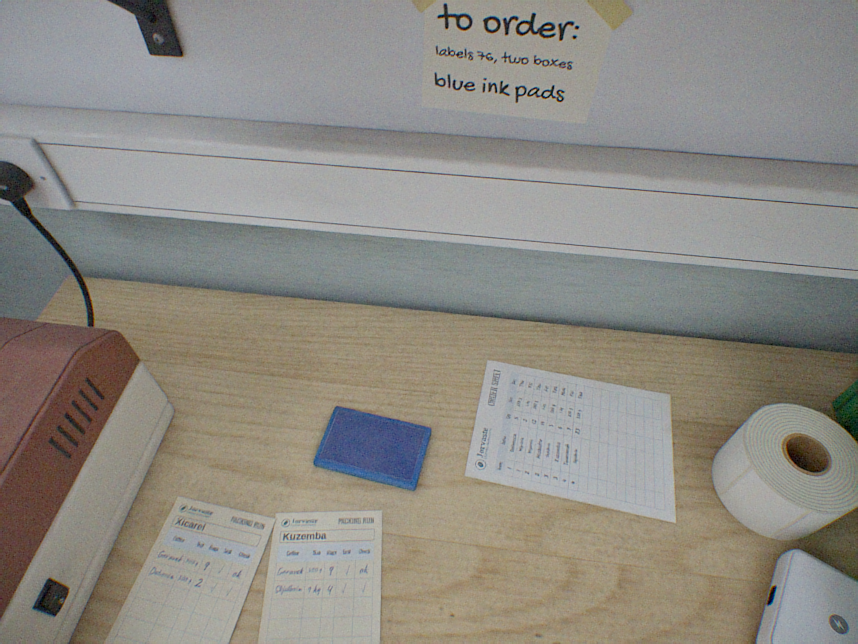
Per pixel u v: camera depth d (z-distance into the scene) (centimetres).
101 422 48.0
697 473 57.1
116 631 47.9
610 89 46.9
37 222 59.5
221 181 54.5
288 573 50.9
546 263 63.5
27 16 48.5
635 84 46.3
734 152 49.8
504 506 55.0
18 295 82.6
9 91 54.8
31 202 59.0
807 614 46.0
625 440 59.3
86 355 45.3
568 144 51.0
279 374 64.8
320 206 55.3
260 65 49.3
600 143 50.9
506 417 61.0
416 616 48.8
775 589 48.3
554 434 59.8
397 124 52.2
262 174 53.1
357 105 51.2
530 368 65.1
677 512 54.6
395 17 44.6
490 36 44.7
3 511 38.3
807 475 49.0
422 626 48.3
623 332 68.6
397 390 63.4
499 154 49.9
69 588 45.5
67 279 74.4
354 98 50.6
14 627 40.2
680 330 69.4
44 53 51.1
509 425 60.4
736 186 47.5
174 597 49.6
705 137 49.1
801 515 48.3
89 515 47.6
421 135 51.8
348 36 46.3
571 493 55.6
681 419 61.0
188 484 56.4
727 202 48.8
